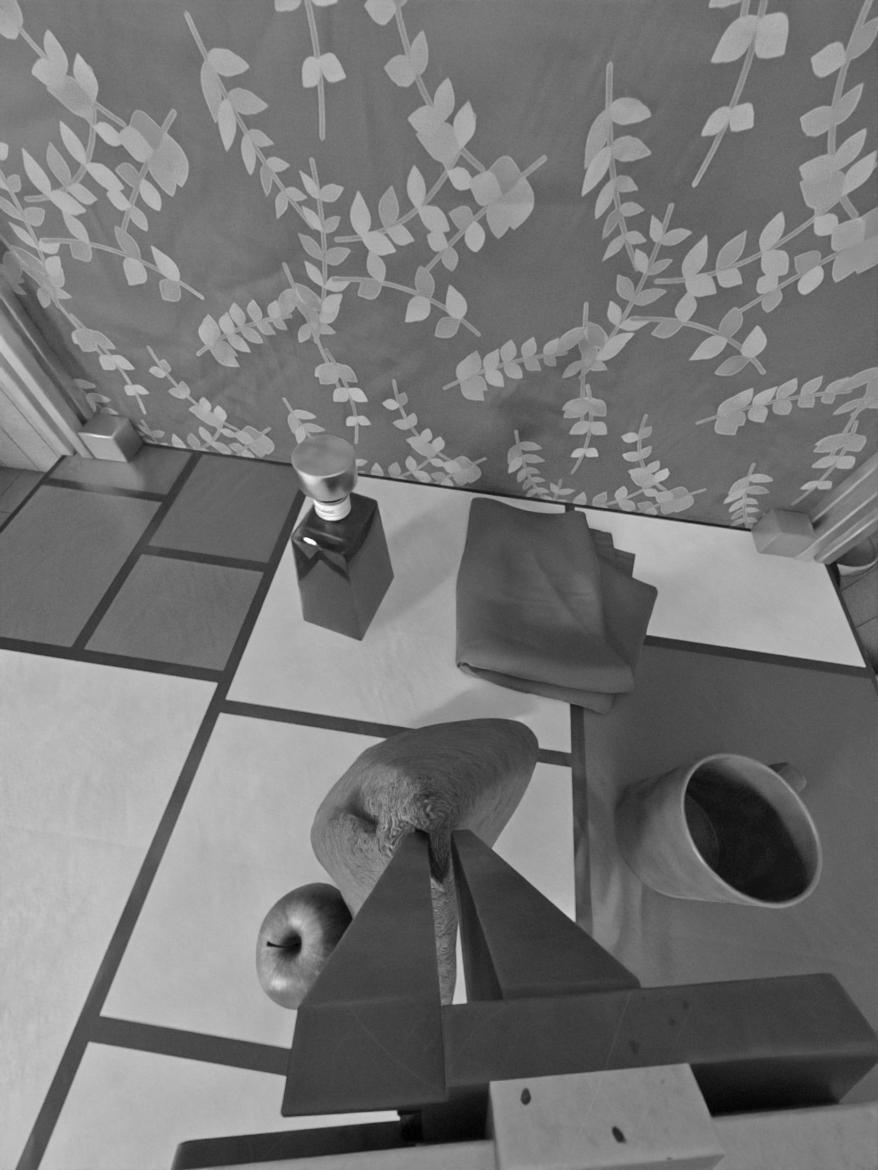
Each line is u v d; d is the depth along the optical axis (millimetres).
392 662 404
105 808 330
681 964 301
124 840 320
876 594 1181
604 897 319
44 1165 240
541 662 377
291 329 394
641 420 422
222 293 376
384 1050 55
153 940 292
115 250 359
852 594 1250
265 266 354
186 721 366
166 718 367
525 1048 51
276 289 368
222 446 522
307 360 417
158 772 345
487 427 451
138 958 287
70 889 303
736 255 308
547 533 477
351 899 209
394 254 335
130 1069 261
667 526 511
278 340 404
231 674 389
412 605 437
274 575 446
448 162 288
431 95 264
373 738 368
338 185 305
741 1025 53
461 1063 50
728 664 423
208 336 410
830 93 243
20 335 419
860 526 447
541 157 280
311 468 276
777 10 224
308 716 374
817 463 434
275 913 261
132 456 517
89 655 391
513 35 242
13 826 321
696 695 404
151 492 493
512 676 392
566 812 347
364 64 258
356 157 292
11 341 404
